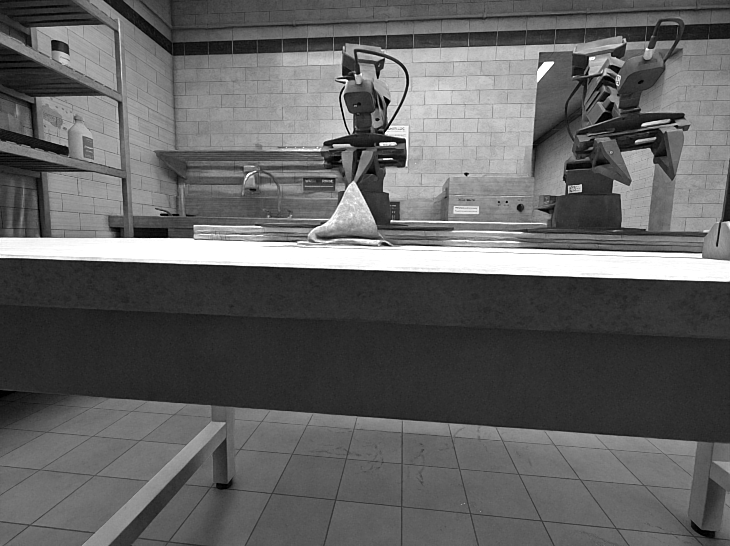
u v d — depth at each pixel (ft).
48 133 6.006
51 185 6.088
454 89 8.456
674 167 1.636
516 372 0.509
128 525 2.236
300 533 3.069
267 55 8.834
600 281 0.453
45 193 5.883
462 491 3.631
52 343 0.581
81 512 3.240
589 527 3.209
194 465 2.954
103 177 7.132
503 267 0.519
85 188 6.739
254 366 0.549
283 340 0.540
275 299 0.500
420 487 3.674
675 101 8.035
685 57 7.876
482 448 4.393
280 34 8.746
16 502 3.340
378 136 1.964
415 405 0.530
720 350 0.478
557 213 2.583
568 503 3.499
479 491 3.637
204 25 8.845
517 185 6.802
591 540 3.069
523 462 4.133
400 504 3.432
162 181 8.871
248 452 4.196
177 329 0.556
